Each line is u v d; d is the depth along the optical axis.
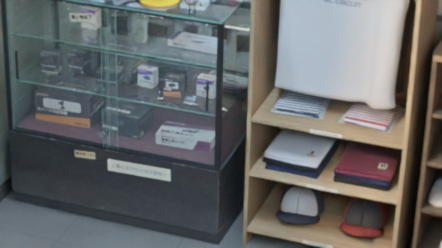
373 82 4.412
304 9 4.406
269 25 4.567
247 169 4.662
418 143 4.632
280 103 4.606
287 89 4.586
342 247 4.664
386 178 4.522
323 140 4.758
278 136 4.785
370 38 4.370
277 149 4.690
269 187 4.996
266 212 4.888
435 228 4.810
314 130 4.482
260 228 4.783
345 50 4.416
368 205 4.734
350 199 4.978
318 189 4.885
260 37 4.483
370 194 4.524
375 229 4.733
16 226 4.934
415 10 4.533
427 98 4.648
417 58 4.241
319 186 4.579
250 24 4.386
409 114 4.309
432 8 4.377
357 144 4.729
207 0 4.511
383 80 4.386
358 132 4.464
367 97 4.475
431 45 4.508
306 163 4.618
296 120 4.545
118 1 4.488
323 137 4.780
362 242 4.694
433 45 4.558
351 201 4.787
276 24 4.655
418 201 4.527
